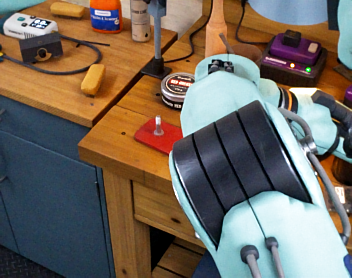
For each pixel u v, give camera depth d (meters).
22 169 1.600
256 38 1.431
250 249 0.393
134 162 1.120
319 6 0.824
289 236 0.394
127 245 1.363
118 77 1.396
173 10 1.581
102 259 1.699
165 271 1.730
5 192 1.734
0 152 1.602
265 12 0.838
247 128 0.424
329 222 0.412
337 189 1.045
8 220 1.845
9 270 2.005
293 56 1.283
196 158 0.429
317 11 0.824
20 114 1.440
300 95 0.840
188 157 0.433
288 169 0.408
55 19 1.591
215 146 0.427
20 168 1.602
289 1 0.818
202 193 0.419
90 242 1.670
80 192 1.528
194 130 0.492
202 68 0.788
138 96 1.265
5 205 1.788
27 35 1.490
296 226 0.398
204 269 1.547
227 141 0.425
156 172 1.101
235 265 0.410
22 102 1.369
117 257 1.421
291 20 0.824
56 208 1.642
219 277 1.529
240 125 0.429
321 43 1.395
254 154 0.414
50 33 1.437
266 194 0.408
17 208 1.760
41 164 1.536
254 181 0.412
